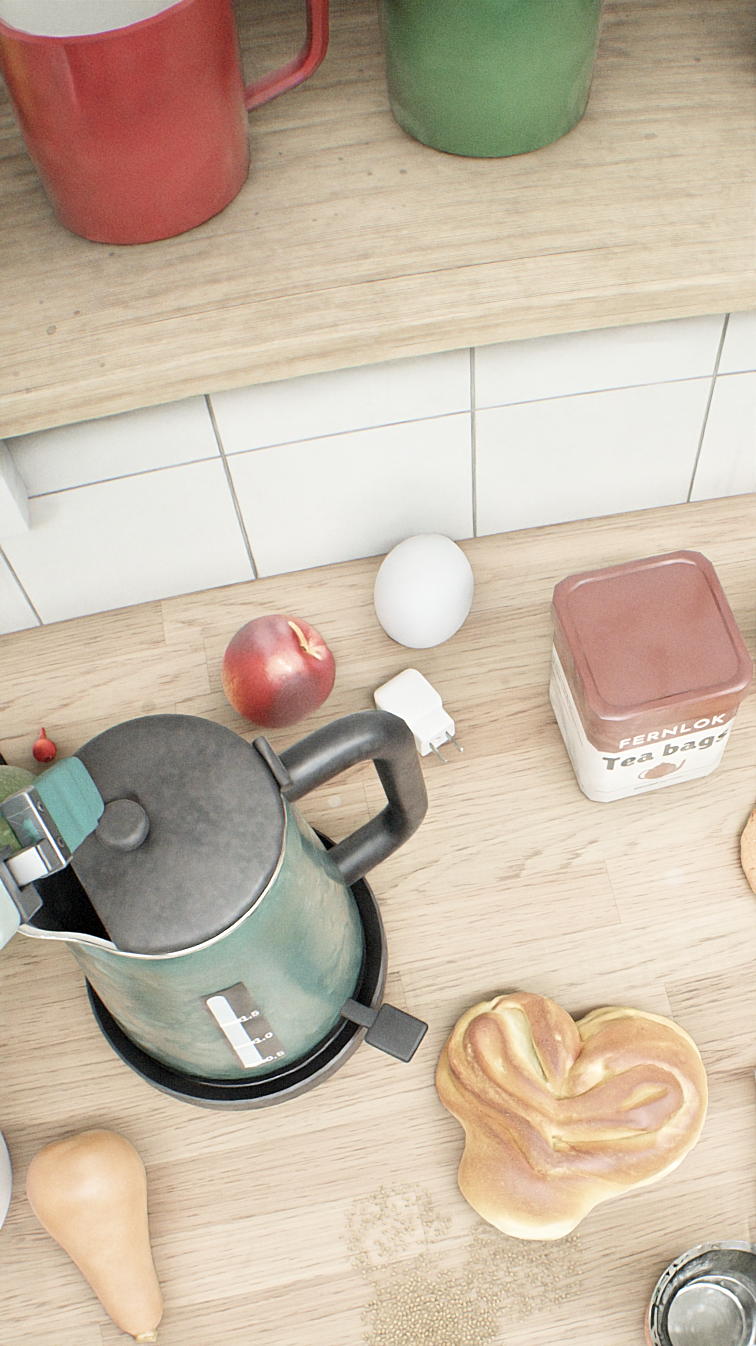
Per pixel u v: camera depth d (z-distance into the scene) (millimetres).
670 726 794
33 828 481
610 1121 762
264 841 619
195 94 394
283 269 445
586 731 801
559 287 452
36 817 479
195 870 608
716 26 510
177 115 395
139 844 595
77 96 373
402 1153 795
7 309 432
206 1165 781
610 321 468
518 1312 771
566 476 892
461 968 834
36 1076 787
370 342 447
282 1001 703
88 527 802
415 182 464
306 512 854
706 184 475
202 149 416
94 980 673
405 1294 768
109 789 616
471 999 829
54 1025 798
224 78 401
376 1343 757
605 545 942
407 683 870
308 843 677
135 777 619
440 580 853
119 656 882
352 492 847
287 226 452
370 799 865
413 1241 778
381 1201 784
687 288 461
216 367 436
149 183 415
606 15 507
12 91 381
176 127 399
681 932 855
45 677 873
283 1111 796
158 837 610
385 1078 808
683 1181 804
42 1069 789
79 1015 802
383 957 809
